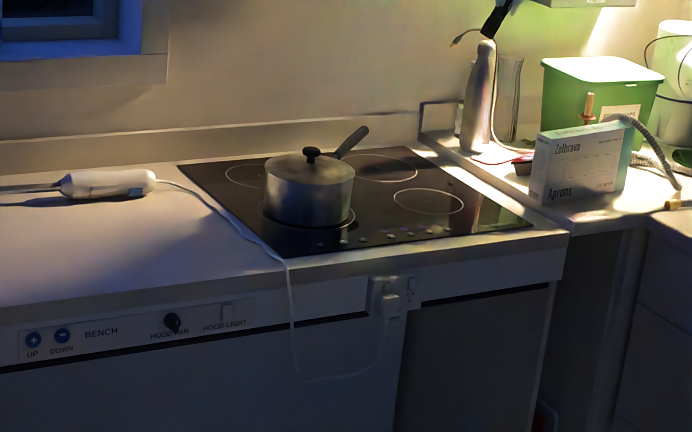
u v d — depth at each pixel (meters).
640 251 2.837
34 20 2.764
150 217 2.520
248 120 2.924
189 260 2.346
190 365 2.965
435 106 3.145
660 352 2.800
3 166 2.644
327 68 2.978
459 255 2.548
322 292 2.412
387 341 3.237
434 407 3.220
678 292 2.733
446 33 3.110
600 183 2.836
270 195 2.557
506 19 3.185
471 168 2.979
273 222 2.549
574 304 2.986
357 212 2.647
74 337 2.179
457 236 2.589
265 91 2.919
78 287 2.194
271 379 3.097
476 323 3.023
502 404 2.963
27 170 2.674
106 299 2.187
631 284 2.861
